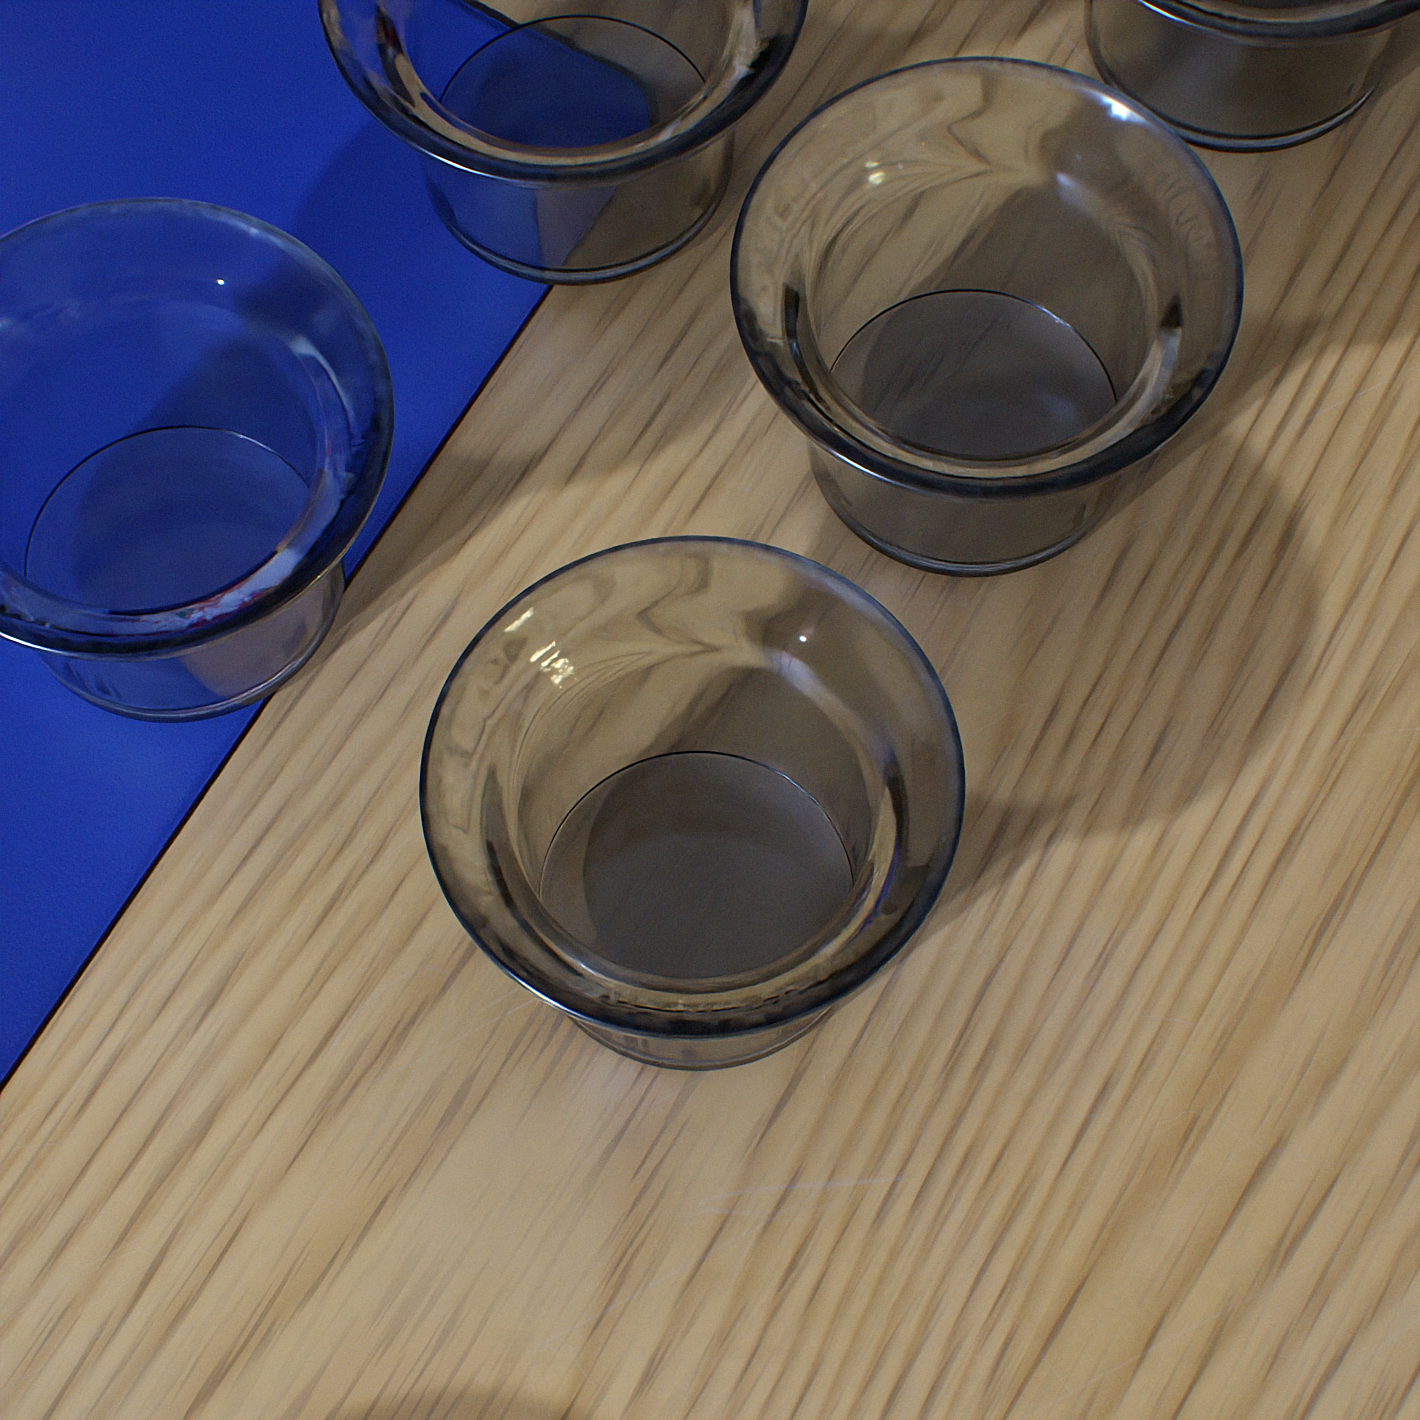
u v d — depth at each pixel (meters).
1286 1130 0.523
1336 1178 0.520
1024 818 0.543
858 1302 0.513
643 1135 0.524
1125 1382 0.508
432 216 0.586
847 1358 0.510
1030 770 0.547
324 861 0.542
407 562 0.562
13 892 0.539
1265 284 0.581
